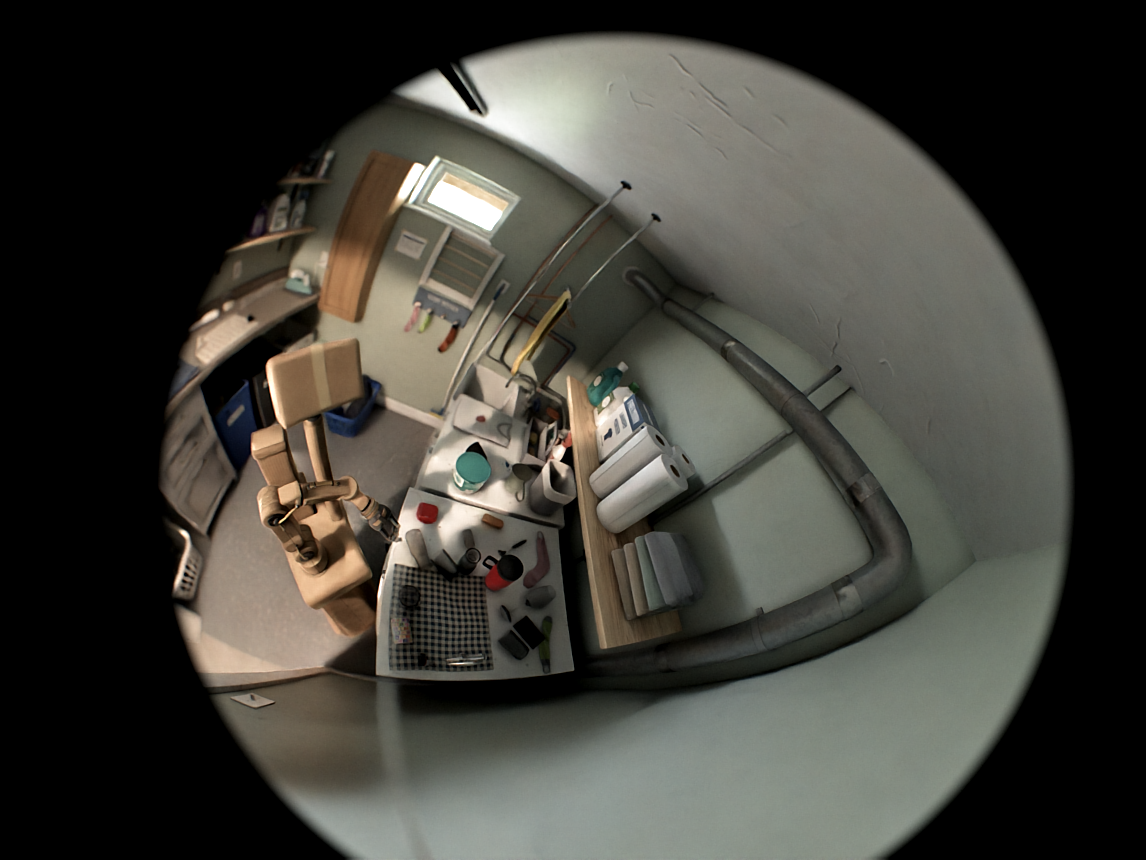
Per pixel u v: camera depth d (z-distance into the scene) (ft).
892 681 0.450
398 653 1.458
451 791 0.384
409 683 2.628
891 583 0.976
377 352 4.021
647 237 3.181
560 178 2.305
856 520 1.522
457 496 2.934
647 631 2.092
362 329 3.355
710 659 1.814
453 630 2.016
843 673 0.836
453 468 3.083
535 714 1.804
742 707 1.098
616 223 3.340
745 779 0.414
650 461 2.389
